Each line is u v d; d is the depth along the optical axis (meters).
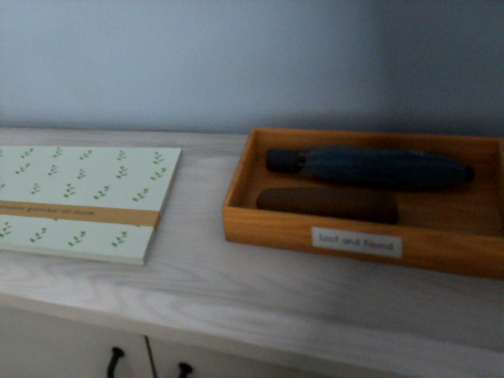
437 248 0.643
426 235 0.642
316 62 0.874
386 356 0.587
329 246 0.708
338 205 0.722
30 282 0.809
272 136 0.884
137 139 1.055
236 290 0.706
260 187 0.848
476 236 0.618
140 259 0.778
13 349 0.907
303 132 0.857
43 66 1.109
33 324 0.848
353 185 0.802
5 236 0.889
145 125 1.071
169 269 0.764
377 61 0.835
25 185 0.996
